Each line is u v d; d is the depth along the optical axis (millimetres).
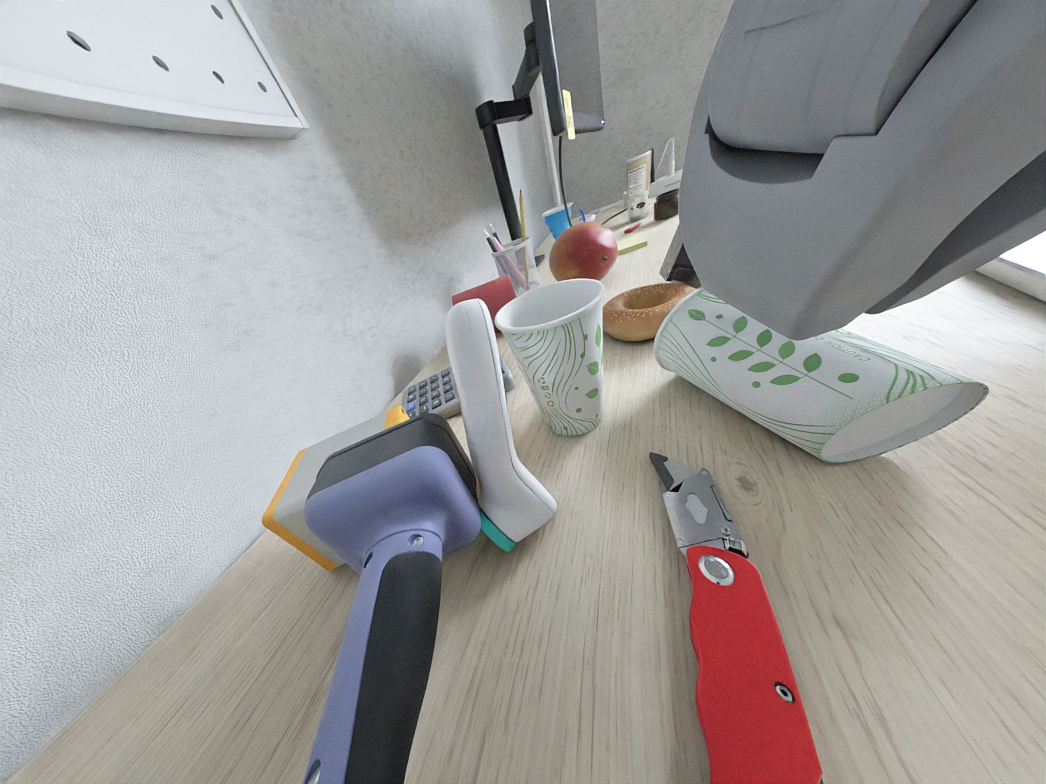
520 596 161
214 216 284
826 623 124
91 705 210
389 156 468
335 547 139
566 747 119
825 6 83
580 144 1183
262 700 171
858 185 89
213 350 276
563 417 228
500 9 847
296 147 349
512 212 724
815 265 105
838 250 98
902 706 109
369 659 91
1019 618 119
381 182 451
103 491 229
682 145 1091
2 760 214
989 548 132
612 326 321
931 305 234
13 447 207
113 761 180
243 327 295
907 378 136
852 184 90
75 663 226
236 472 287
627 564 156
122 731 190
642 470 196
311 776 80
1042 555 129
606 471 204
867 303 122
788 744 101
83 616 227
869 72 80
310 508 137
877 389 137
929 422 157
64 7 224
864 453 165
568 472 214
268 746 155
